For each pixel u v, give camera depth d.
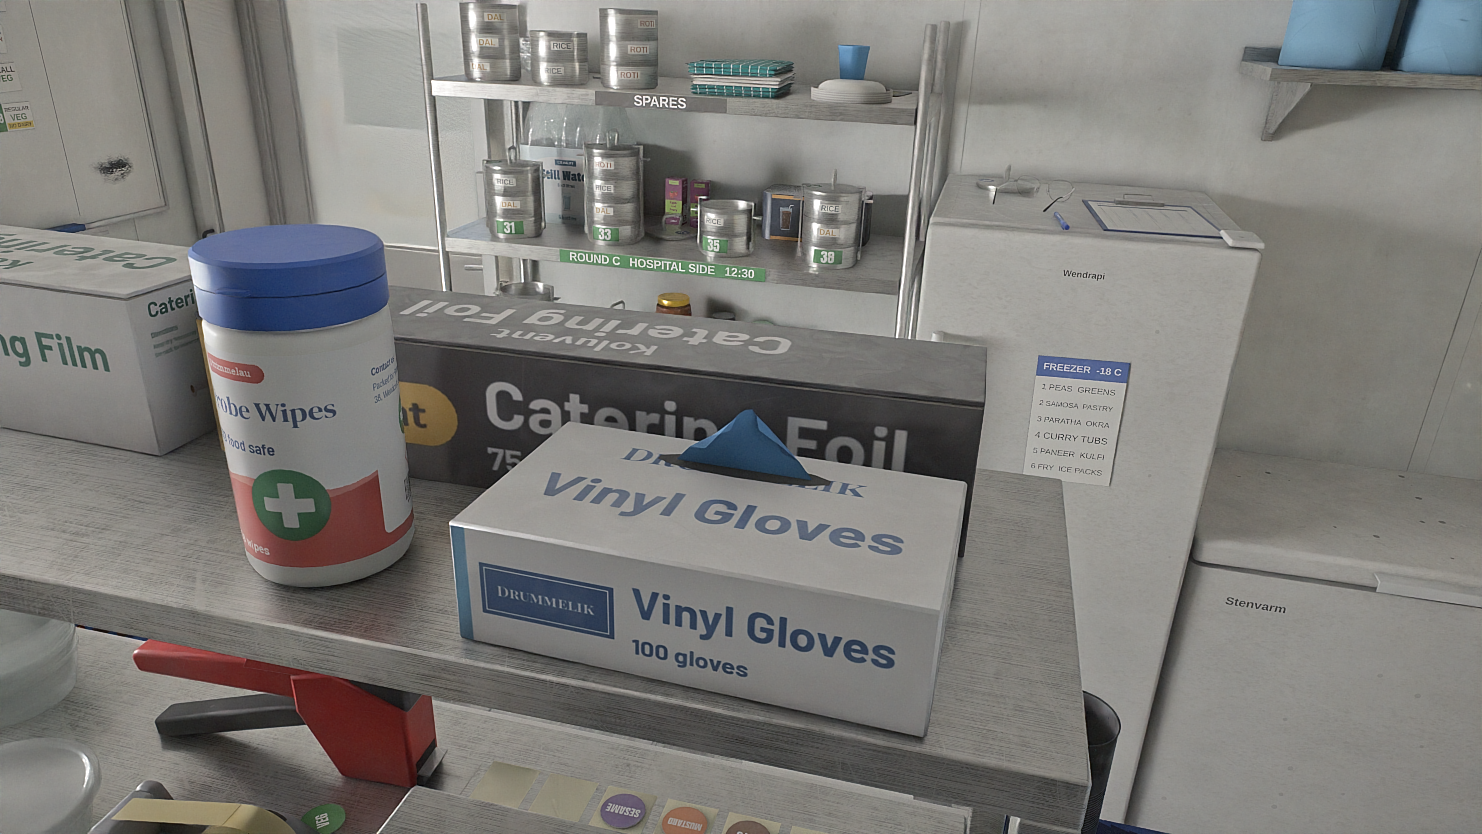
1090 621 2.138
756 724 0.415
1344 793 2.168
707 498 0.460
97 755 0.783
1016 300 1.918
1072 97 2.367
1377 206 2.296
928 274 1.941
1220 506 2.164
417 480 0.602
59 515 0.549
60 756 0.781
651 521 0.438
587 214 2.386
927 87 2.001
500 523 0.432
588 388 0.551
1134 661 2.149
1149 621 2.104
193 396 0.638
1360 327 2.402
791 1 2.441
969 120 2.443
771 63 2.190
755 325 0.607
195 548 0.522
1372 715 2.084
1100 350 1.914
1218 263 1.803
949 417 0.509
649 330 0.591
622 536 0.425
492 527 0.428
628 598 0.420
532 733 0.821
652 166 2.686
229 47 3.033
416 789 0.646
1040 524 0.577
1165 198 2.242
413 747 0.749
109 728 0.811
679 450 0.507
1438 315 2.351
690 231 2.491
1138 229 1.891
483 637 0.452
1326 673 2.074
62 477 0.590
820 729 0.409
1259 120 2.289
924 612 0.382
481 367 0.562
